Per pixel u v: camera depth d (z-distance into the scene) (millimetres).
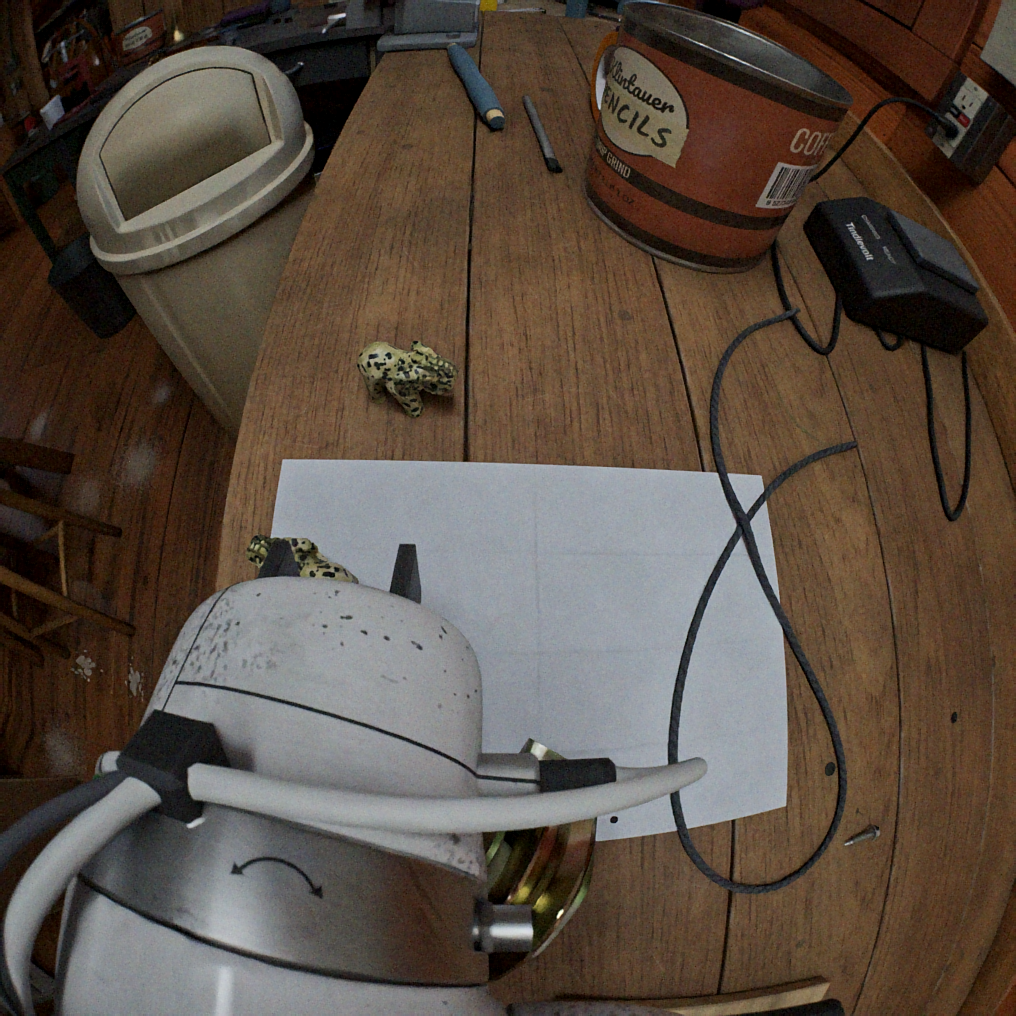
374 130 353
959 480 285
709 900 183
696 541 245
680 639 227
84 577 1023
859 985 151
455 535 235
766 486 261
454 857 63
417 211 311
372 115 364
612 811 65
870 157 398
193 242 476
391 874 52
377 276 286
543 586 230
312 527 229
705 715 216
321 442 246
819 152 214
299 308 274
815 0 328
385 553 229
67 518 850
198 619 92
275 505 231
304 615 89
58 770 749
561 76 426
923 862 185
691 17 220
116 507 1100
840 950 166
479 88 359
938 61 200
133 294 541
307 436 246
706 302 305
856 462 275
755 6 227
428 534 234
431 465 245
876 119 372
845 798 200
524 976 164
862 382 300
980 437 306
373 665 85
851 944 167
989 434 310
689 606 233
